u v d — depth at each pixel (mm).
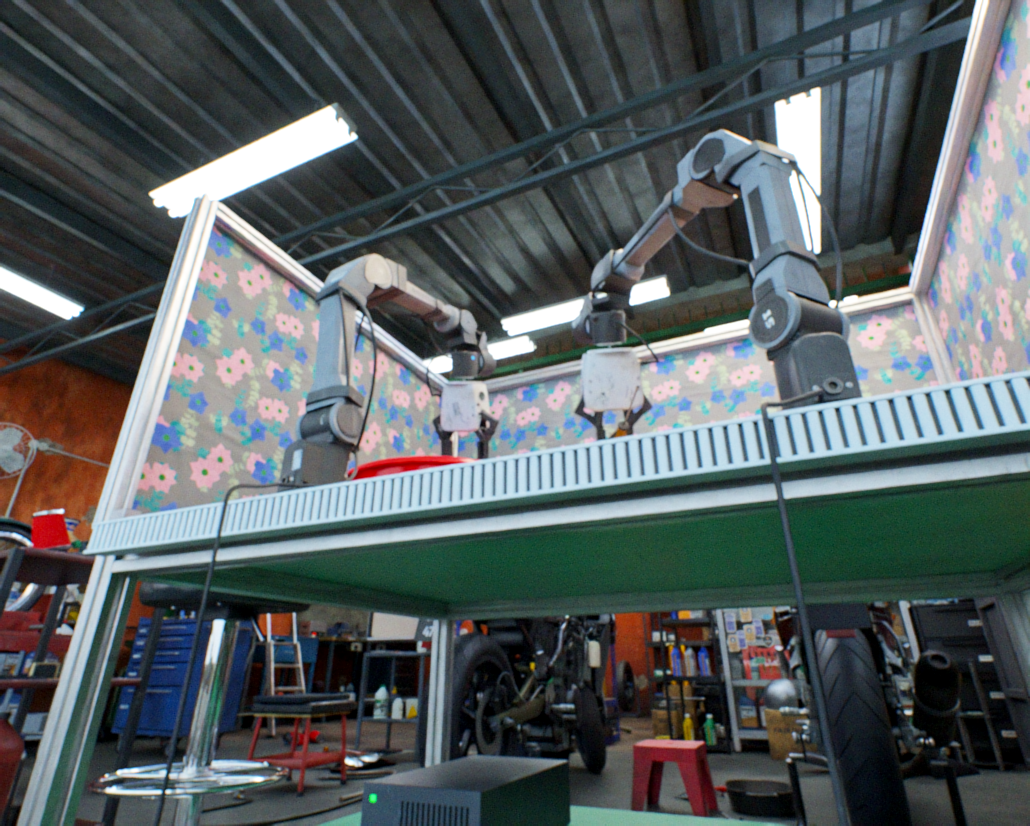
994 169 947
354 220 3398
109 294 4298
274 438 1232
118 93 2756
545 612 1495
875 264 4037
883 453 453
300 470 772
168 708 3888
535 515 589
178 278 1064
